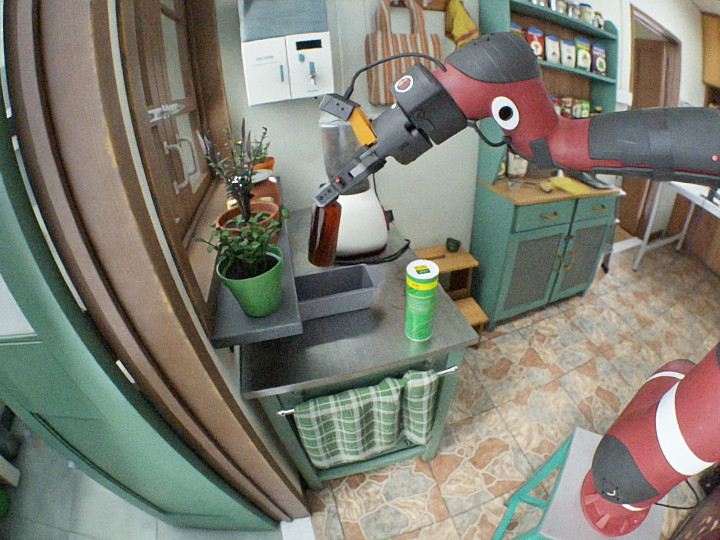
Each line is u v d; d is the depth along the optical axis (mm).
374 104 1212
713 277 1805
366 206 969
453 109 331
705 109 167
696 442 138
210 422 521
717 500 381
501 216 1416
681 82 1479
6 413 1053
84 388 369
